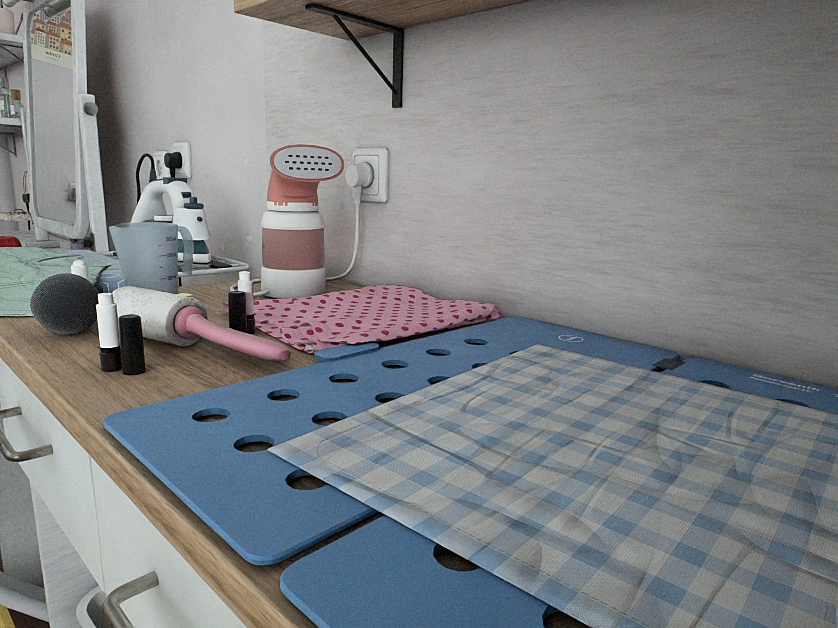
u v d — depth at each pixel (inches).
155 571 15.44
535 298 29.24
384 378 19.61
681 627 8.88
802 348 21.31
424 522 11.34
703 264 23.33
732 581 9.98
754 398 18.70
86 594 33.01
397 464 13.63
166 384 19.23
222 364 21.41
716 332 23.35
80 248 70.79
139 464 13.98
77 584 33.32
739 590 9.76
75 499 20.78
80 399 17.75
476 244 31.42
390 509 11.74
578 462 14.04
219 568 10.80
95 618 33.07
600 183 25.92
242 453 14.04
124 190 67.00
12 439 28.40
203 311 23.95
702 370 21.66
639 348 24.29
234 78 46.49
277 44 41.69
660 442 15.29
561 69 26.45
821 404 18.62
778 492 12.97
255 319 27.34
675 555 10.63
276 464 13.57
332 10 29.30
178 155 54.03
